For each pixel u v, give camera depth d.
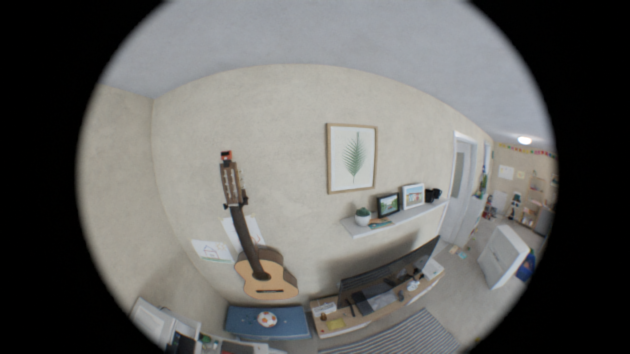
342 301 0.684
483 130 1.143
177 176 0.496
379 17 0.171
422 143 0.783
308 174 0.655
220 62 0.355
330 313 0.716
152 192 0.412
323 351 0.431
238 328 0.460
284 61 0.482
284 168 0.624
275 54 0.412
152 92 0.264
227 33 0.198
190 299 0.360
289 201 0.664
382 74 0.591
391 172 0.763
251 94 0.511
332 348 0.464
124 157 0.195
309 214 0.703
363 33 0.276
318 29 0.272
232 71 0.452
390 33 0.240
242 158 0.571
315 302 0.849
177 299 0.256
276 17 0.188
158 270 0.260
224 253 0.645
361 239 0.831
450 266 1.095
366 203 0.768
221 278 0.681
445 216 1.776
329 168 0.646
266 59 0.438
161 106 0.368
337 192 0.689
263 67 0.485
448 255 1.326
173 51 0.136
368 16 0.178
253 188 0.612
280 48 0.373
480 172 1.355
